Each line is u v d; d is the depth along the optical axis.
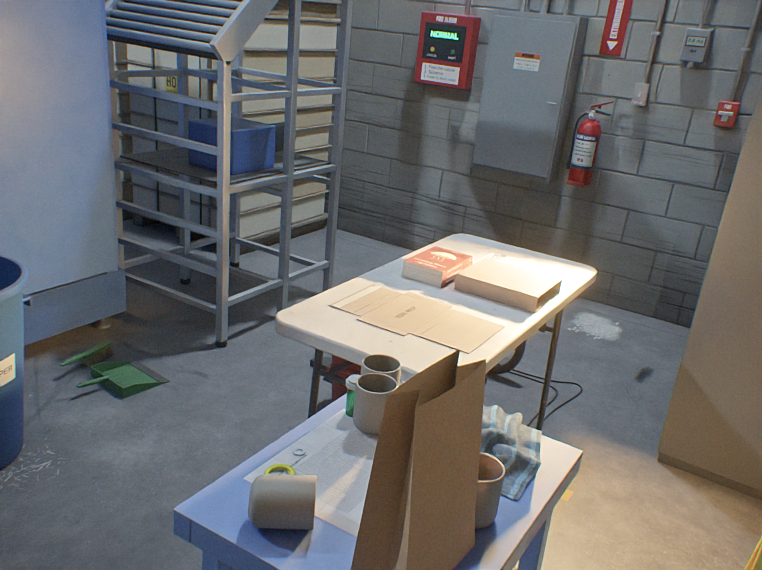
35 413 2.819
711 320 2.666
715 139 3.923
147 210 3.475
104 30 3.052
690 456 2.845
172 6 3.189
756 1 3.675
